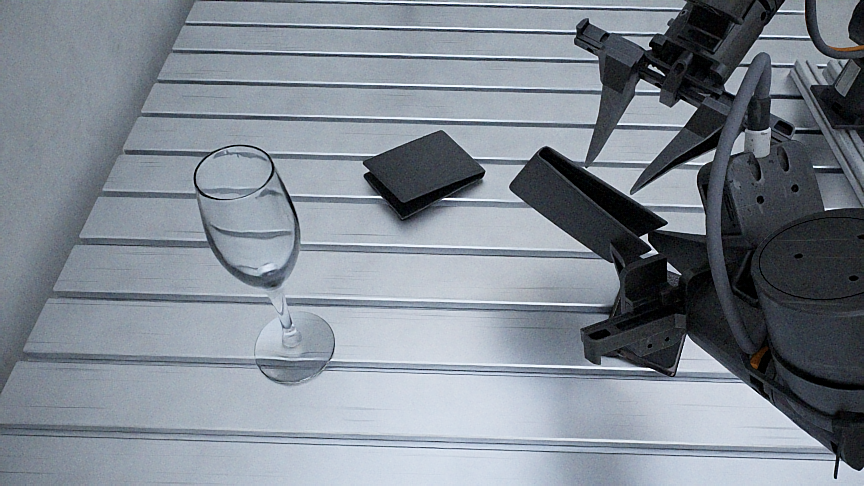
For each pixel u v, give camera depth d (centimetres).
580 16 81.1
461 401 47.4
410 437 46.0
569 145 65.5
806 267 24.1
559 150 65.0
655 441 45.6
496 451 45.0
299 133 66.3
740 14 35.6
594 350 34.6
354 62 74.3
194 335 50.8
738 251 30.9
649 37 78.2
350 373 48.8
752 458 44.9
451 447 46.4
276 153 64.5
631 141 66.0
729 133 26.6
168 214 58.9
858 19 58.0
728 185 28.8
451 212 59.5
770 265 25.1
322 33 78.0
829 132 66.0
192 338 50.6
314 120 68.6
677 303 36.2
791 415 28.8
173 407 46.9
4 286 53.9
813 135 66.9
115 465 44.1
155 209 59.3
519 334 51.1
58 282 53.9
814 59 75.6
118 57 71.9
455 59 75.8
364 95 70.4
